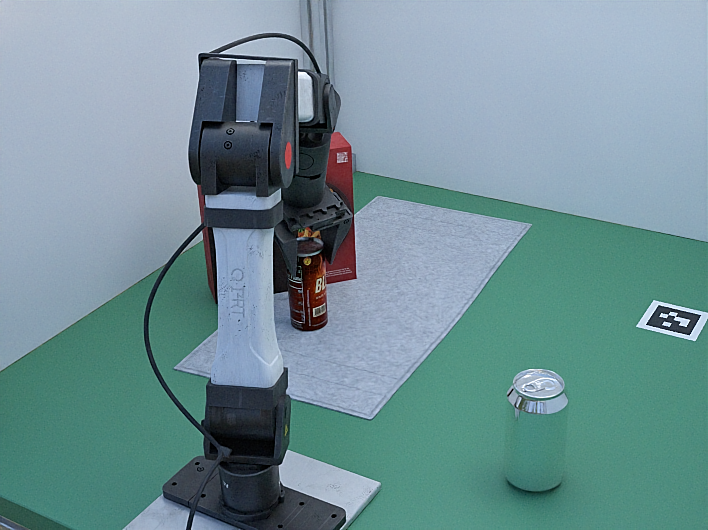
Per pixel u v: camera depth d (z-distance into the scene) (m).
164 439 1.249
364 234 1.709
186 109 1.607
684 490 1.137
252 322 1.035
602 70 1.619
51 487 1.177
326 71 1.854
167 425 1.274
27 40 1.308
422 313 1.482
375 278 1.577
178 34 1.553
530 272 1.582
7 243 1.353
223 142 0.993
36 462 1.218
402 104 1.834
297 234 1.513
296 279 1.410
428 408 1.287
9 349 1.396
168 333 1.462
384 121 1.868
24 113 1.330
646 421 1.248
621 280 1.551
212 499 1.121
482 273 1.580
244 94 1.045
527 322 1.456
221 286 1.031
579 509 1.117
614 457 1.191
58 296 1.455
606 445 1.211
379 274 1.588
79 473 1.198
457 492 1.148
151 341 1.445
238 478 1.067
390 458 1.204
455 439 1.231
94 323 1.493
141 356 1.412
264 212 1.002
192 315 1.503
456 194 1.840
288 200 1.342
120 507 1.144
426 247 1.661
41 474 1.198
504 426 1.250
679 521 1.094
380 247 1.666
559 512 1.114
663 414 1.259
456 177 1.840
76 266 1.473
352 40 1.830
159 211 1.604
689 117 1.579
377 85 1.844
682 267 1.580
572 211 1.751
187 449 1.231
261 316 1.035
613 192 1.697
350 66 1.856
